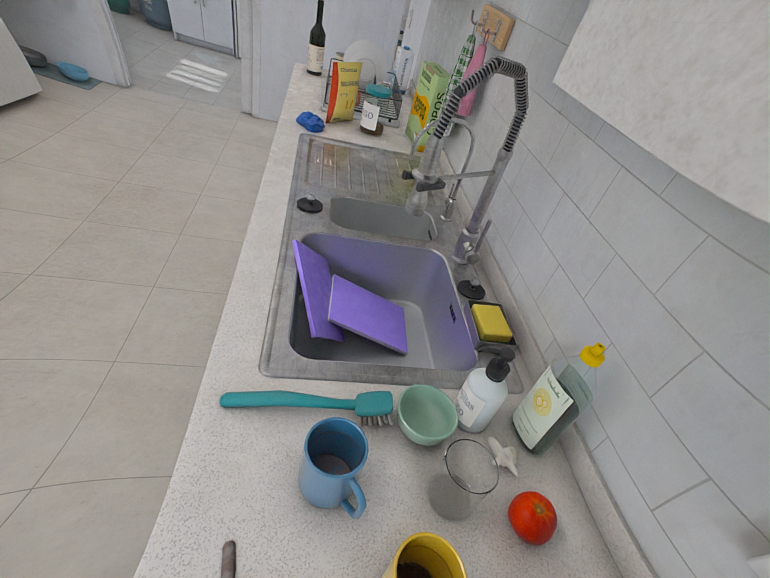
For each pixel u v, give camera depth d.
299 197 1.153
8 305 1.758
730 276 0.497
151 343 1.753
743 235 0.492
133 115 3.256
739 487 0.479
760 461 0.464
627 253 0.641
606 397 0.649
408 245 1.101
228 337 0.737
